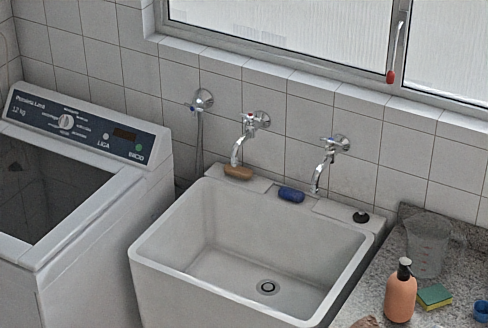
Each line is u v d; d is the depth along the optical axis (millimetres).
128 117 2713
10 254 2301
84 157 2666
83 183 2735
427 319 2183
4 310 2437
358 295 2255
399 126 2339
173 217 2569
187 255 2712
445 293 2226
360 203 2554
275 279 2695
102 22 2706
